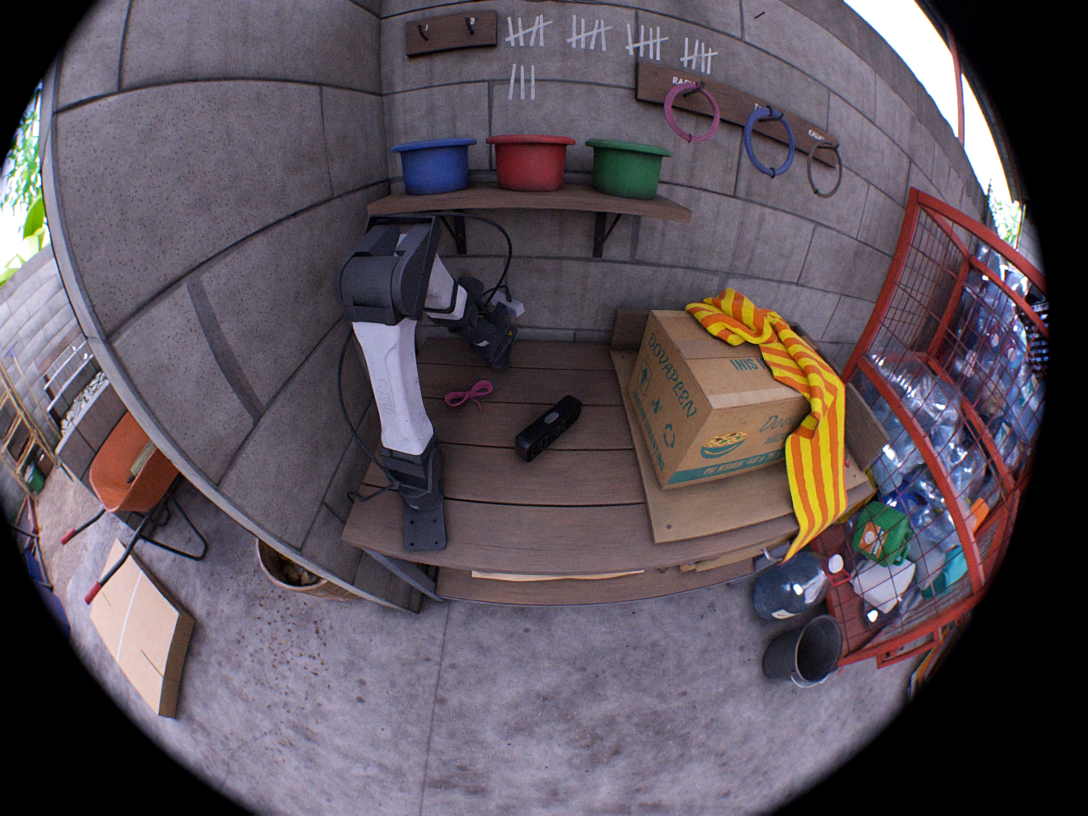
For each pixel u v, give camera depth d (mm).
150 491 541
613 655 650
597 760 296
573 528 443
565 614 805
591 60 466
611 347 813
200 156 172
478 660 662
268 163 281
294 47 235
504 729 436
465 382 740
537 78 504
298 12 201
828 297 697
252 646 485
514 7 401
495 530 444
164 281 164
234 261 261
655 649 638
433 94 530
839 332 765
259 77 207
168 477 672
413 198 489
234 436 262
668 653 613
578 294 800
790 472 403
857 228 535
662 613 752
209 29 93
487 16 403
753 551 444
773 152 501
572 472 535
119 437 594
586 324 851
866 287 637
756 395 359
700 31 369
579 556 402
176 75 92
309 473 406
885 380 510
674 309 800
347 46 347
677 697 451
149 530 640
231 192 234
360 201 541
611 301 804
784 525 367
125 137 70
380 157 586
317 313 445
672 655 602
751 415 363
